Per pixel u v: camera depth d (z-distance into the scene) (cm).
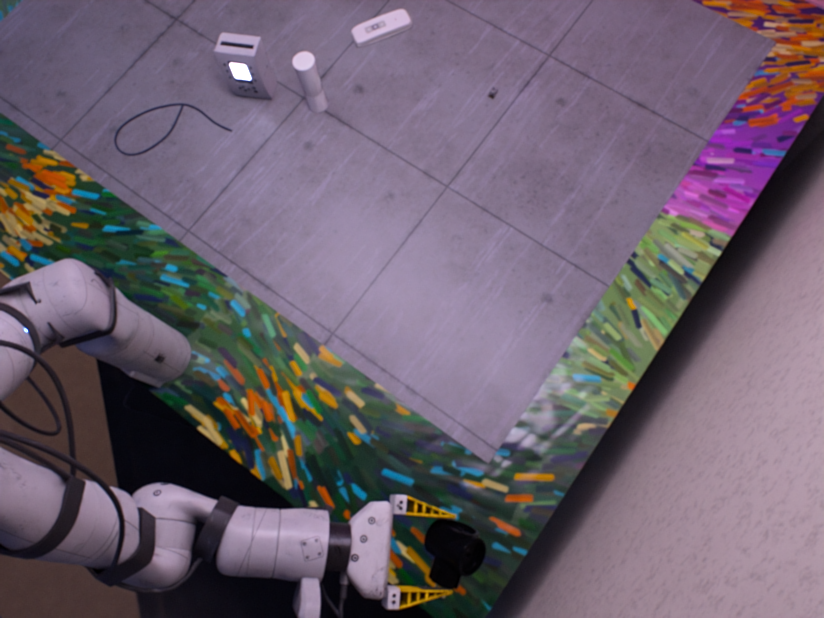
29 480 46.9
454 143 111.9
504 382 99.3
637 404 130.0
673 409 95.1
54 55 122.6
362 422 98.9
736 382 73.6
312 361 102.2
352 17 120.9
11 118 119.0
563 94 113.4
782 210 127.9
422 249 106.5
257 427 99.7
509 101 113.6
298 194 110.8
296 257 107.5
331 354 102.4
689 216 105.4
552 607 81.2
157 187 112.9
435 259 105.8
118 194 113.0
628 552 67.4
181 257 108.9
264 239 108.8
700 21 116.0
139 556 56.6
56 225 112.1
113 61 121.4
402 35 119.1
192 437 190.3
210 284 107.1
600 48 115.7
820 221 90.0
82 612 178.1
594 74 114.2
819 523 37.1
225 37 107.5
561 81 114.2
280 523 64.6
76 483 50.7
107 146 116.0
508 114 112.9
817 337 58.8
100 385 196.7
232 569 62.8
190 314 105.8
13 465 46.1
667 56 114.3
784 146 108.0
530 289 103.4
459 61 116.7
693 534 54.0
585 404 97.7
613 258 104.0
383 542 67.6
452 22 119.2
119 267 109.0
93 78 120.5
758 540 42.6
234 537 62.6
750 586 39.5
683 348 124.6
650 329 100.4
